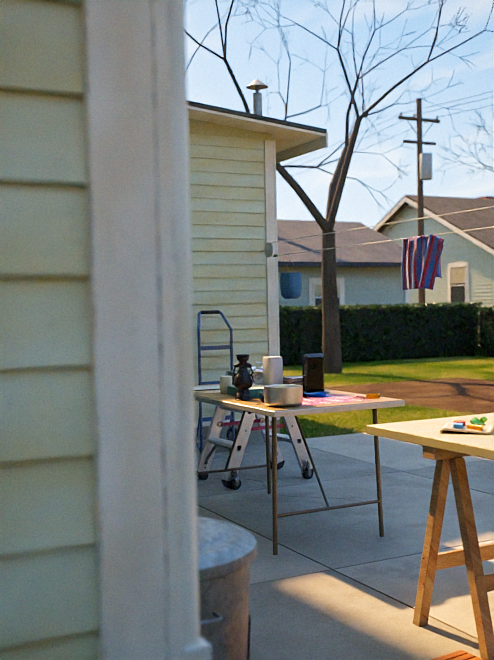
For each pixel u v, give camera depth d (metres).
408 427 3.328
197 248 7.510
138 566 1.136
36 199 1.083
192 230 7.490
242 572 2.004
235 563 1.948
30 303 1.081
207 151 7.539
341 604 3.558
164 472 1.150
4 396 1.068
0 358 1.059
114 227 1.112
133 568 1.133
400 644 3.126
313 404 4.299
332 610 3.490
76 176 1.097
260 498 5.569
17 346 1.069
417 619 3.300
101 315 1.106
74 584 1.112
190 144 7.471
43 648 1.099
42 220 1.084
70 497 1.107
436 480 3.171
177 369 1.272
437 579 3.854
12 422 1.070
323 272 15.440
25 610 1.081
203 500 5.546
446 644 3.117
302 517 5.043
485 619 2.987
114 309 1.114
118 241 1.114
